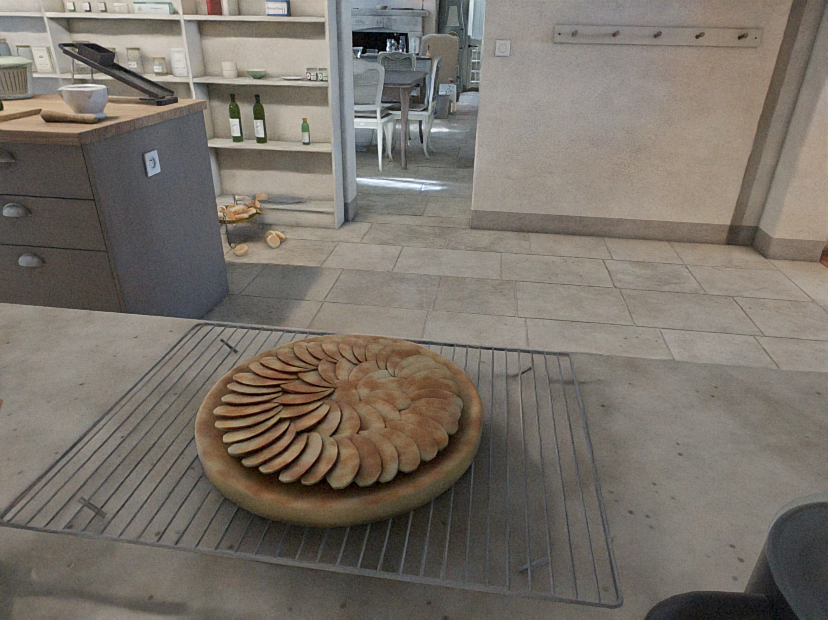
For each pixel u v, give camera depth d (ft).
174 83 11.875
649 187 11.481
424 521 1.313
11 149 5.933
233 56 11.466
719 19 10.032
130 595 1.133
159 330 2.093
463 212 13.450
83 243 6.326
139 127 6.574
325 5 10.264
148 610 1.105
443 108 26.301
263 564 1.202
